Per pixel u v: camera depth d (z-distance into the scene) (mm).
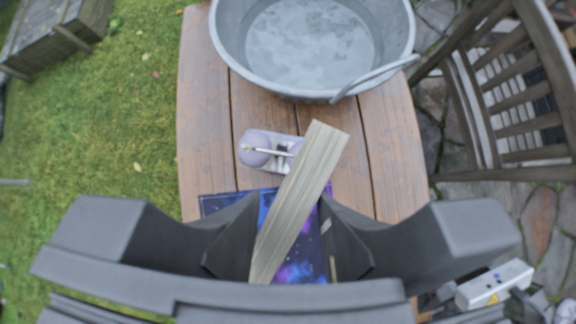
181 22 1299
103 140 1234
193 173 396
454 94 817
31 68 1269
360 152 391
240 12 367
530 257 1043
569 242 1030
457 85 790
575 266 1000
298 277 369
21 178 1246
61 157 1243
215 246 61
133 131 1225
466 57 671
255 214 126
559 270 1011
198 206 389
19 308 1088
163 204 1177
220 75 416
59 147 1244
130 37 1308
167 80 1263
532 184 1101
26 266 1142
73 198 1203
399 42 312
